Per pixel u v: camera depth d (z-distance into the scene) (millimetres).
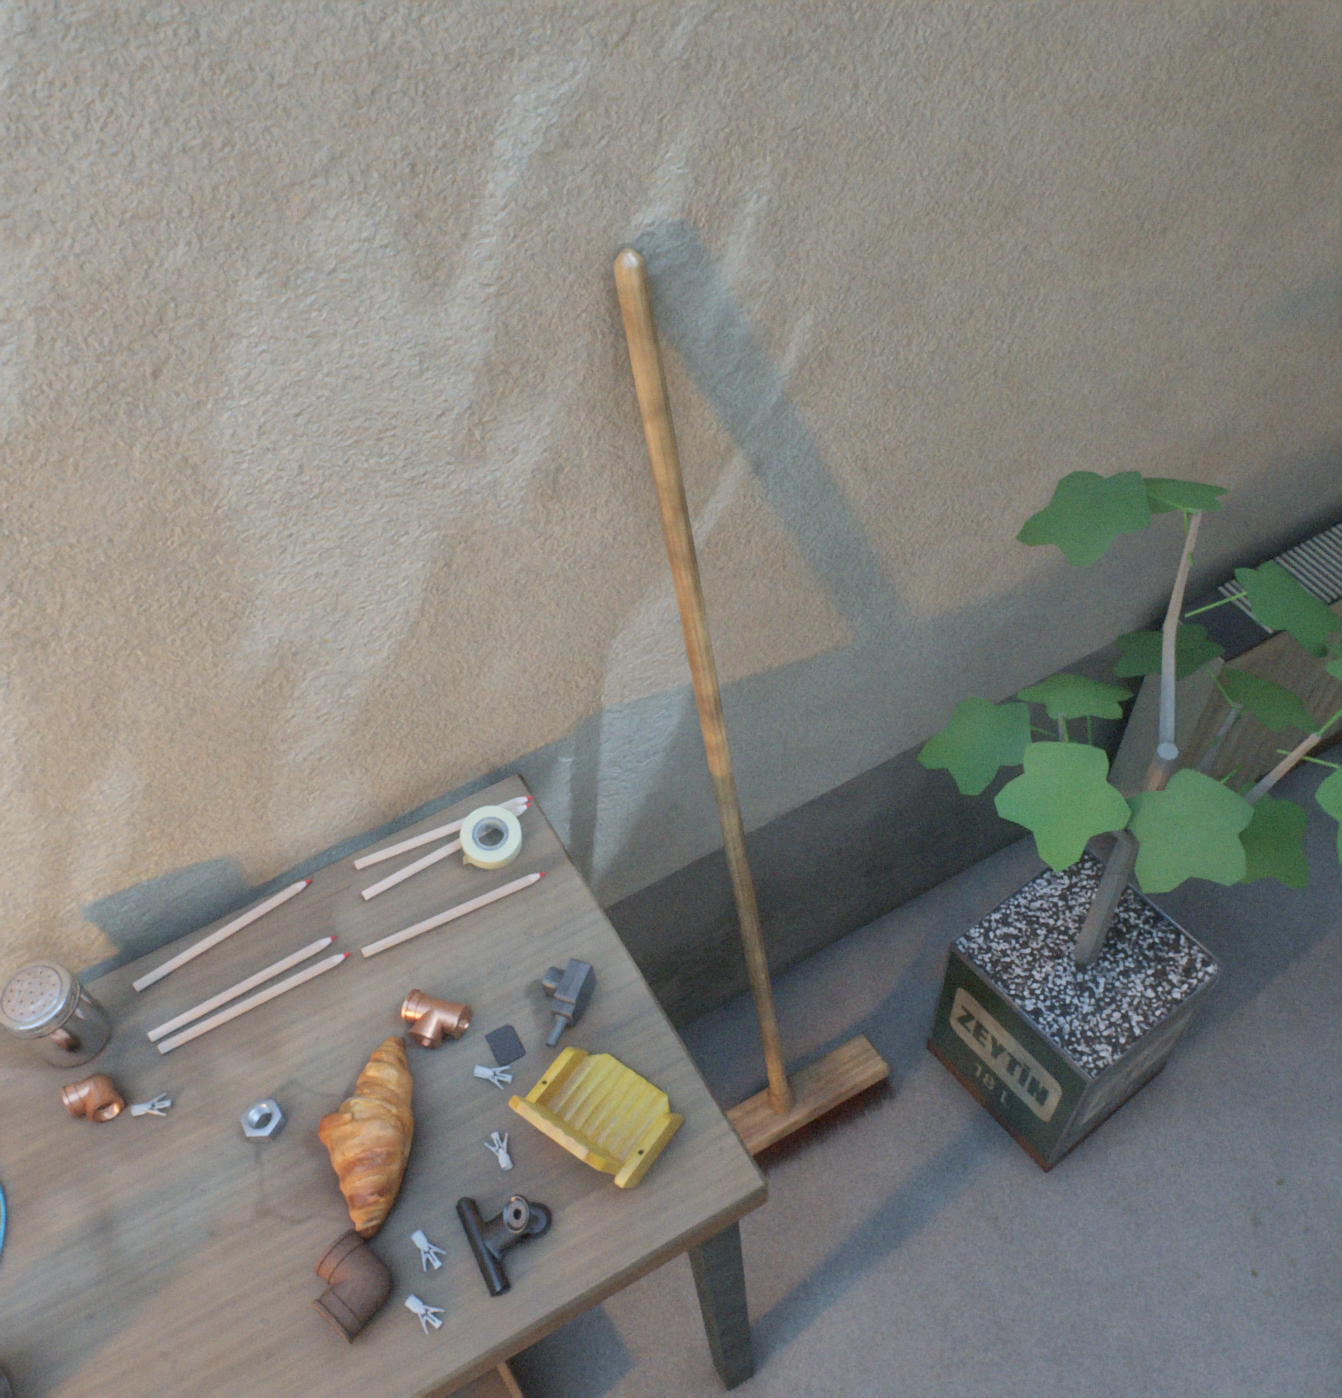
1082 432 1356
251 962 1147
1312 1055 1839
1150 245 1195
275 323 821
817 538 1258
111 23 660
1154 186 1141
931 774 1756
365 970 1133
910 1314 1683
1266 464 1606
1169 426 1432
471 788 1266
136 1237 1011
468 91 777
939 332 1136
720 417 1076
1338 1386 1593
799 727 1495
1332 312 1433
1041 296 1170
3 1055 1114
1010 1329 1662
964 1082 1842
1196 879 2018
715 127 879
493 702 1191
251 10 688
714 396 1056
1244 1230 1708
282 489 912
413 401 914
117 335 776
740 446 1113
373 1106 1006
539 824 1208
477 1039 1085
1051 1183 1765
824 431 1153
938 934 2001
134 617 926
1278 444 1585
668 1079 1050
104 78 676
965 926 2005
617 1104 1033
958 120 979
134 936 1172
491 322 900
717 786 1283
